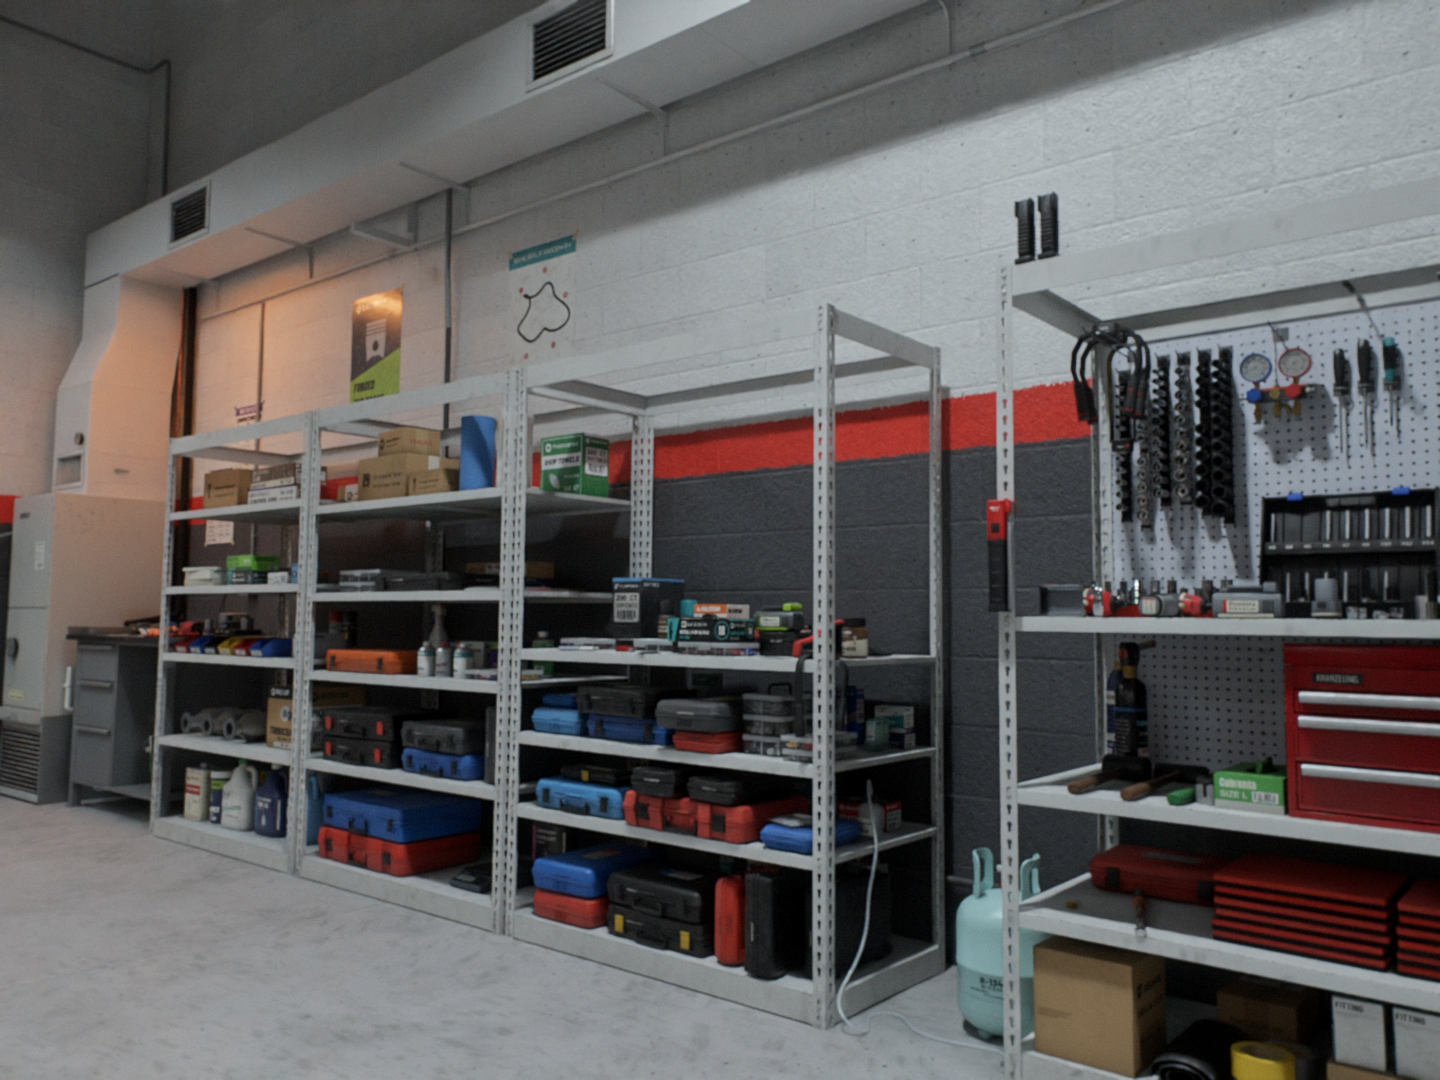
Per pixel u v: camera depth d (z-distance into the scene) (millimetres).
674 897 3122
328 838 4269
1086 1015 2369
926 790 3365
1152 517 2920
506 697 3600
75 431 6326
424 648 4013
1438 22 2645
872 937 3040
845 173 3698
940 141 3475
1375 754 2064
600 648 3572
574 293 4515
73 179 6833
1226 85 2939
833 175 3728
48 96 6749
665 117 4236
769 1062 2547
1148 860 2629
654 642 3789
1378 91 2714
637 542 4054
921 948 3186
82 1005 2902
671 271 4178
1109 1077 2312
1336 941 2118
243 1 6482
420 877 3994
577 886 3360
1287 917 2173
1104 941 2330
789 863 2848
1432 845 1979
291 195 5192
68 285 6784
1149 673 2900
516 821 3572
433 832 4083
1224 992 2514
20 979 3108
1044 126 3257
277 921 3687
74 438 6257
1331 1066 2125
